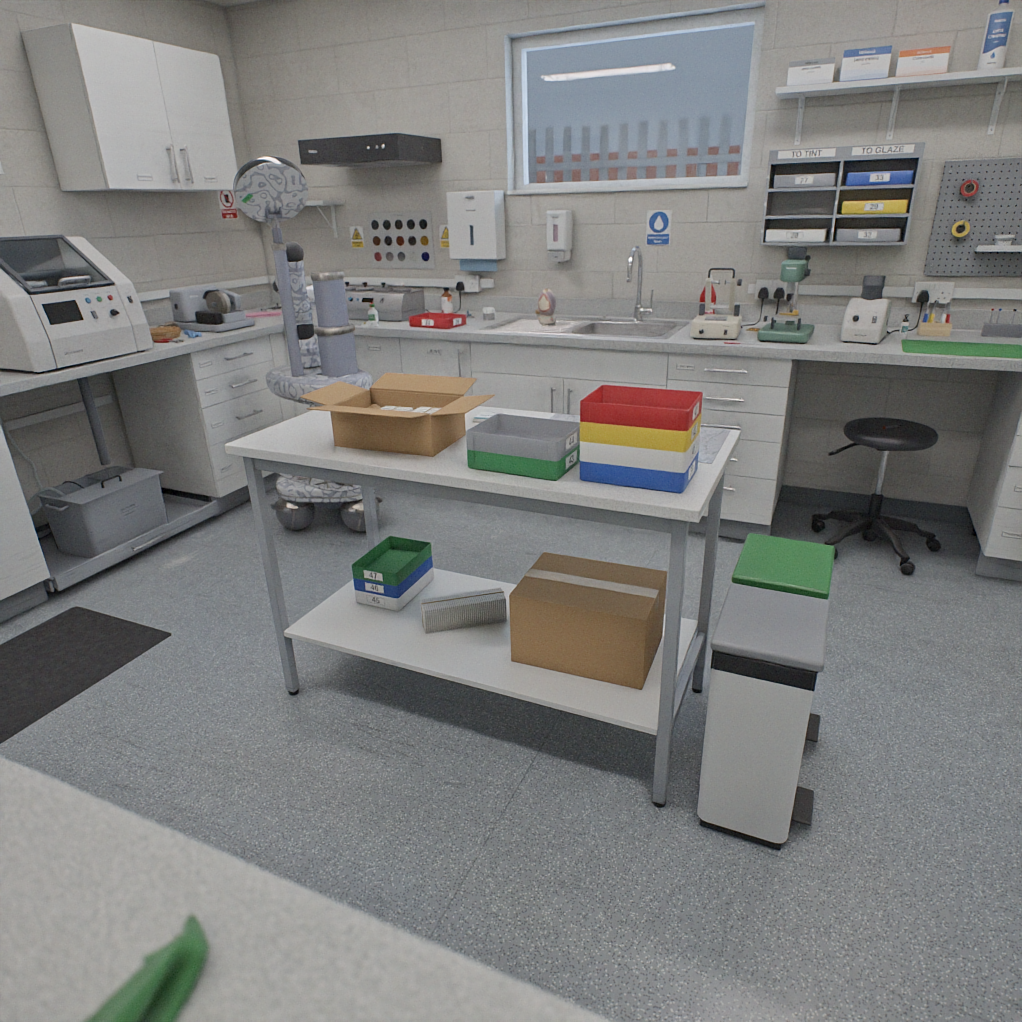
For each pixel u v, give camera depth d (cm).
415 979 54.4
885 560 305.7
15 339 264.2
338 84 383.1
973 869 164.8
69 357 277.7
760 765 162.7
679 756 200.7
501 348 334.2
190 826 182.0
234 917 59.6
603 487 158.8
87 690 235.4
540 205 363.0
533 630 195.1
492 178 368.0
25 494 331.6
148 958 56.3
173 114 337.8
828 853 169.8
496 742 207.8
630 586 196.2
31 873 64.1
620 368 314.1
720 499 199.1
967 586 283.8
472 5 340.6
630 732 210.3
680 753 201.8
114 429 368.3
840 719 213.3
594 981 143.2
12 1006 53.3
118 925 59.2
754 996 139.8
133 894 61.9
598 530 341.0
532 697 187.7
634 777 193.8
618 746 205.0
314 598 287.7
